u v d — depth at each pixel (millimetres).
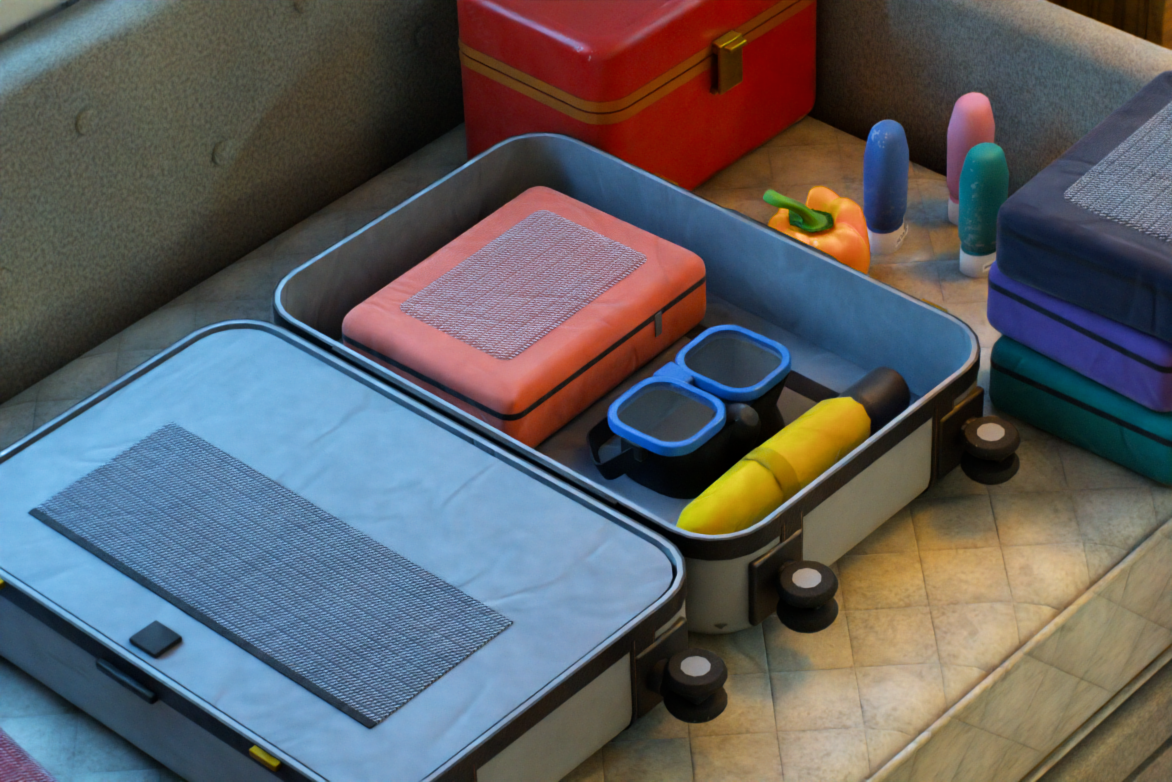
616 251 2728
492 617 2358
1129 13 3006
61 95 2707
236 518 2455
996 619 2503
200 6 2790
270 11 2858
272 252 2915
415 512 2456
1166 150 2624
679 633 2386
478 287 2694
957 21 2916
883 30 2985
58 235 2768
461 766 2243
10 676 2485
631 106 2835
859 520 2531
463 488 2476
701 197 2766
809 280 2714
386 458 2508
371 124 3019
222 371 2601
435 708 2286
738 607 2458
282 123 2926
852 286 2681
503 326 2651
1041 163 2928
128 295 2862
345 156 3009
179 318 2841
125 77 2755
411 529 2440
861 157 3004
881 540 2578
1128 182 2590
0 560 2427
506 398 2586
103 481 2495
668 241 2744
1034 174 2940
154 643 2342
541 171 2871
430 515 2452
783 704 2434
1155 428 2585
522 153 2856
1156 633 2651
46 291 2783
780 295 2748
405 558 2412
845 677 2455
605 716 2362
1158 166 2606
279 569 2407
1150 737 2690
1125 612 2590
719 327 2661
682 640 2393
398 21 2991
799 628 2439
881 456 2516
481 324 2654
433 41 3039
